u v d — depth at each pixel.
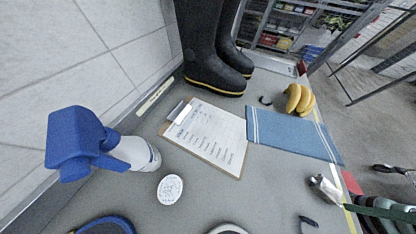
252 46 1.615
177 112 0.373
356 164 1.265
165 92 0.428
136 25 0.250
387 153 1.397
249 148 0.338
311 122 0.425
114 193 0.243
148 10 0.264
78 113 0.111
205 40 0.310
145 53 0.300
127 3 0.218
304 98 0.394
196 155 0.306
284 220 0.244
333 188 0.268
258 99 0.478
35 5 0.131
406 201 1.083
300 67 0.637
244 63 0.485
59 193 0.207
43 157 0.183
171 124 0.356
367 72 2.812
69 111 0.108
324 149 0.359
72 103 0.194
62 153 0.084
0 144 0.142
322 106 1.824
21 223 0.172
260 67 0.641
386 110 1.934
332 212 0.262
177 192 0.233
